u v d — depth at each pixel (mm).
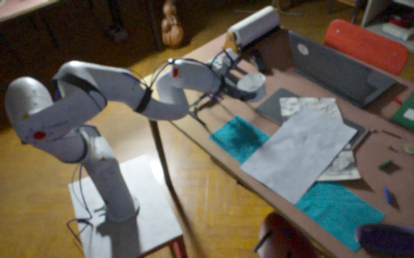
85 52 2923
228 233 1710
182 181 1943
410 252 858
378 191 1007
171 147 2126
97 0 3586
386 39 1352
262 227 1426
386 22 2824
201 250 1659
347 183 1031
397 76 1370
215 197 1858
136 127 2266
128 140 2189
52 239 1749
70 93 710
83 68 765
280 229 1296
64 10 3470
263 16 1526
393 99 1267
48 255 1692
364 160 1086
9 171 2073
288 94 1316
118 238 1138
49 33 2850
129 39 3028
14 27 3283
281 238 1297
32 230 1792
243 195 1856
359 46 1443
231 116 1259
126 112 2373
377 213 958
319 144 1134
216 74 939
